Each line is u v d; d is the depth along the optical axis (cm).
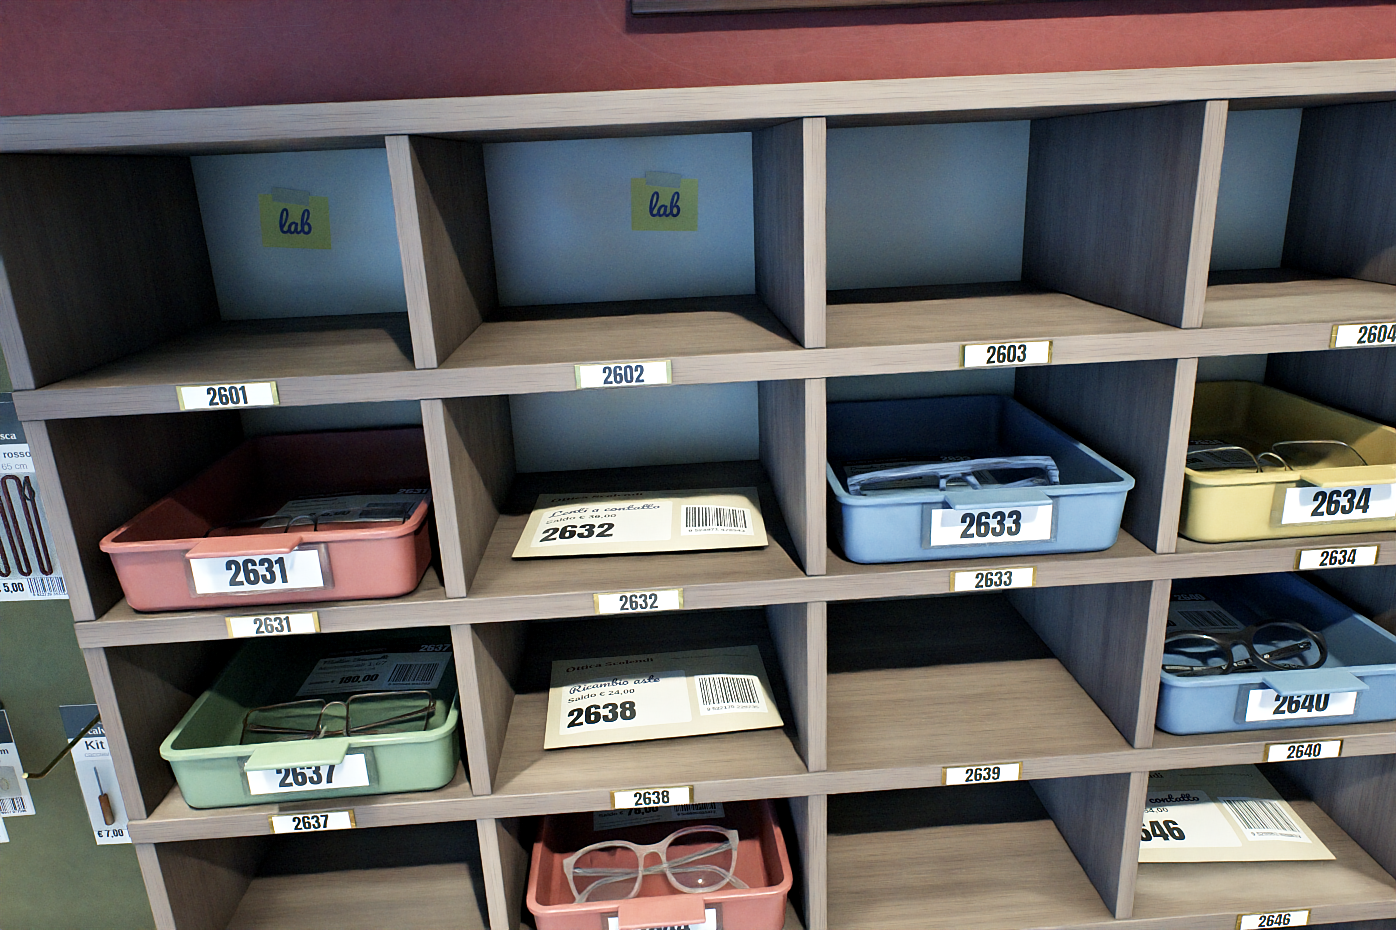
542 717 67.3
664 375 51.4
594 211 71.5
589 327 61.9
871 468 73.0
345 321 69.2
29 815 83.4
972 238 73.7
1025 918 65.4
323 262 71.5
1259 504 56.6
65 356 52.8
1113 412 61.0
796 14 69.5
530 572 58.1
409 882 71.2
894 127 70.9
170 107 69.0
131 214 60.5
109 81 68.3
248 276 71.5
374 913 68.4
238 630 54.5
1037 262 71.5
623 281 73.2
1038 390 72.7
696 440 77.4
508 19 68.5
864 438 76.9
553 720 65.6
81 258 54.8
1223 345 52.9
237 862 69.8
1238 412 78.1
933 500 54.9
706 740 63.8
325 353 56.9
